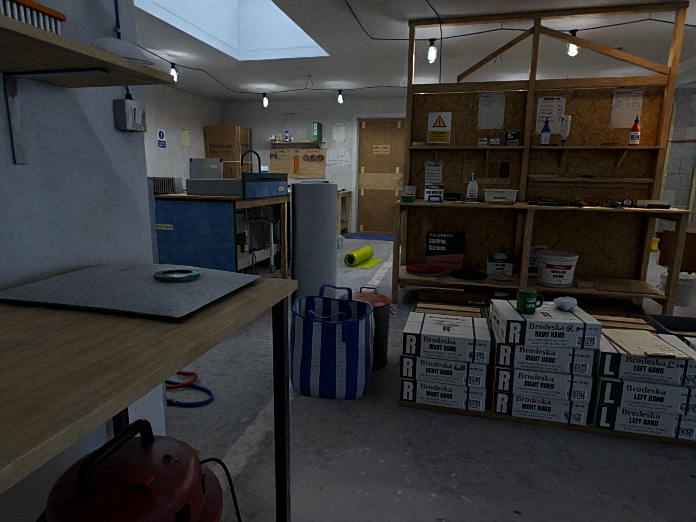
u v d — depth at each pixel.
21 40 0.664
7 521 0.959
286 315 1.036
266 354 2.575
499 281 3.511
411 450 1.694
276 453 1.094
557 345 1.770
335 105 7.673
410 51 3.733
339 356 2.027
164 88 6.612
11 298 0.811
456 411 1.951
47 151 0.998
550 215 3.763
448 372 1.902
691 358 1.674
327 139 7.819
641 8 3.280
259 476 1.536
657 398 1.698
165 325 0.718
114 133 1.188
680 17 3.231
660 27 3.775
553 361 1.782
